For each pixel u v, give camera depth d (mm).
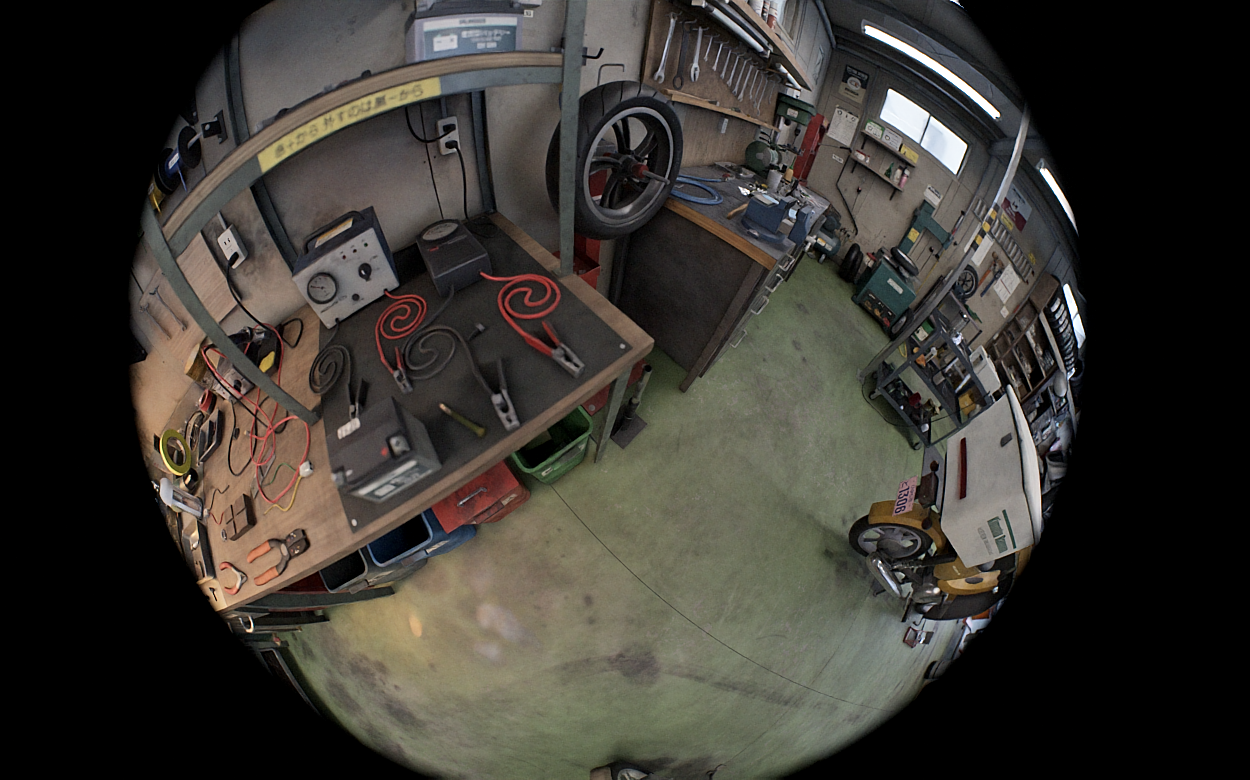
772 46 590
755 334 1636
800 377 1438
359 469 172
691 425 1211
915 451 1038
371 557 377
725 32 620
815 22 726
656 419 1220
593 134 458
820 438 1170
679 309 1130
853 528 693
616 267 1253
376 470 183
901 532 506
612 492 990
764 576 727
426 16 112
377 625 373
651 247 1075
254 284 248
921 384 1468
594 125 443
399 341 370
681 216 887
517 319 424
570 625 606
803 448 1135
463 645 456
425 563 656
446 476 261
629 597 703
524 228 808
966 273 1044
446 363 352
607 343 410
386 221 479
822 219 1758
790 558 765
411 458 213
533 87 497
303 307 388
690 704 311
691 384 1269
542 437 1034
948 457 350
